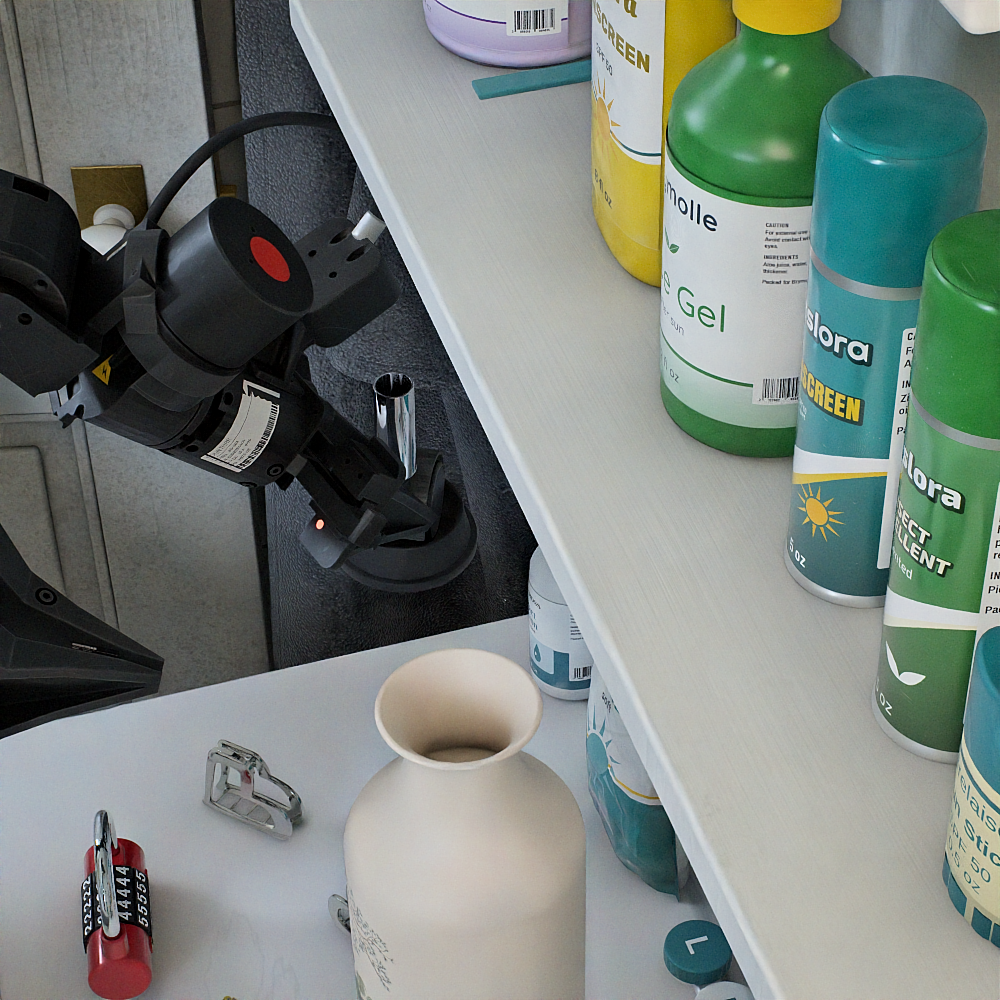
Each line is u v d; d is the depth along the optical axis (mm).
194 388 1035
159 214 1056
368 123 975
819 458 725
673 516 788
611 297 881
